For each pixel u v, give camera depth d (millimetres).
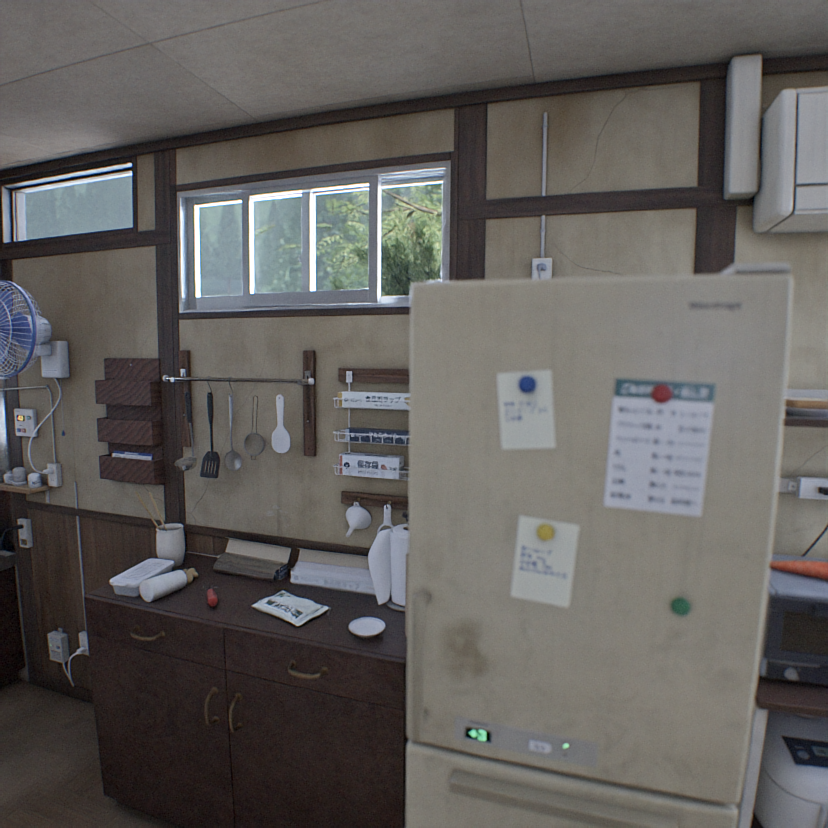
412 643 982
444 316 964
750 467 835
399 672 1384
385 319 1790
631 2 1170
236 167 1908
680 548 879
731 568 857
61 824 1741
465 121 1640
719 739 887
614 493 903
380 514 1865
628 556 906
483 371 952
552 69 1476
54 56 1384
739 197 1414
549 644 963
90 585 2340
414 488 1014
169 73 1499
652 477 882
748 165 1361
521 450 945
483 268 1669
